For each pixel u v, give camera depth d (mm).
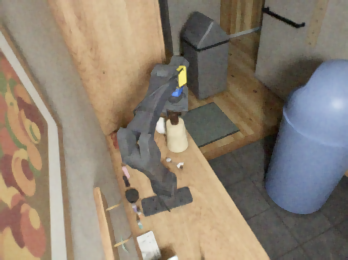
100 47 985
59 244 193
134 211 940
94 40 959
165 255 821
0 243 122
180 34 3366
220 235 851
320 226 1651
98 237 393
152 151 617
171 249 833
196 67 2491
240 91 2804
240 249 811
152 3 955
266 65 2704
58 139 302
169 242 851
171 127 1052
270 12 2270
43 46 494
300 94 1227
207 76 2571
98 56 1005
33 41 422
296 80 2351
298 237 1616
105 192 632
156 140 1207
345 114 1096
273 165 1669
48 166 232
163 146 1174
